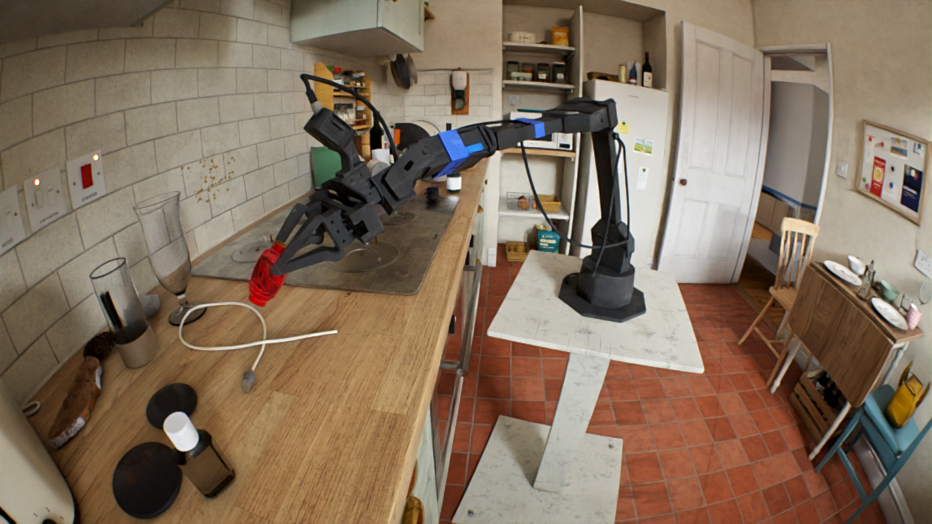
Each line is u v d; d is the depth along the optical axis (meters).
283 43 0.880
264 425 0.300
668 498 0.970
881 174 0.738
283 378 0.366
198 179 0.662
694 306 2.198
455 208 0.957
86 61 0.263
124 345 0.317
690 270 2.459
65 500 0.107
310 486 0.246
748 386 1.419
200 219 0.687
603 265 0.746
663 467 1.106
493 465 1.197
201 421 0.288
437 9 2.017
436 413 0.705
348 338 0.443
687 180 2.165
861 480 0.569
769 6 1.311
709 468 1.043
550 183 2.937
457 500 1.070
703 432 1.222
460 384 1.320
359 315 0.493
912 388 0.361
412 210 0.934
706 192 2.183
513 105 2.674
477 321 2.106
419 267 0.621
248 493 0.226
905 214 0.581
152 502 0.176
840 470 0.709
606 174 0.627
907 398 0.367
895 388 0.569
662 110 1.976
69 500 0.113
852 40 0.643
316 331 0.454
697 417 1.309
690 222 2.307
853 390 0.677
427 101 2.315
